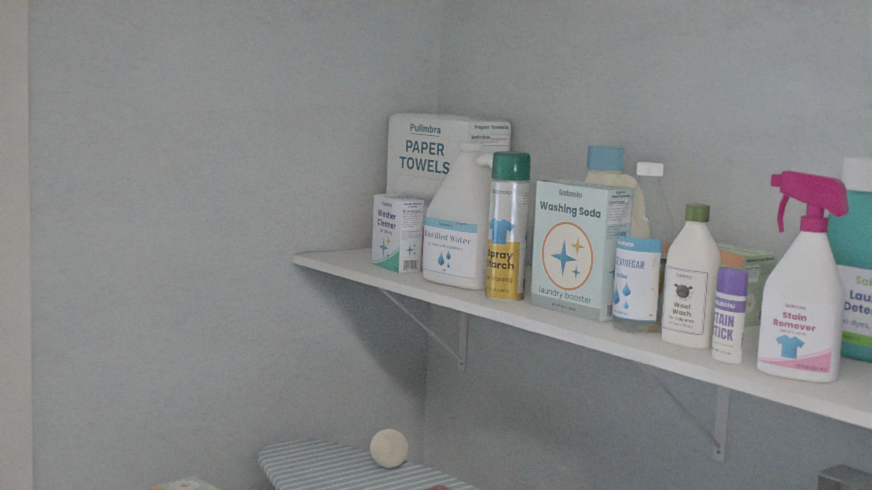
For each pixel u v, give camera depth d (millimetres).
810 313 1441
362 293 2429
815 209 1443
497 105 2334
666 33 1983
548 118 2221
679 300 1619
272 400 2325
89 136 2013
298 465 2092
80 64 1985
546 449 2279
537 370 2286
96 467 2107
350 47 2325
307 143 2293
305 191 2306
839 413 1358
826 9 1741
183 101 2114
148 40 2056
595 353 2159
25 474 2011
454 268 1993
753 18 1843
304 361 2361
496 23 2322
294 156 2278
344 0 2301
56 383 2038
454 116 2297
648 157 2030
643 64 2027
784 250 1823
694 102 1945
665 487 2044
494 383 2391
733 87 1881
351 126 2353
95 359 2077
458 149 2210
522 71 2271
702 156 1938
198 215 2165
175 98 2103
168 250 2137
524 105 2272
